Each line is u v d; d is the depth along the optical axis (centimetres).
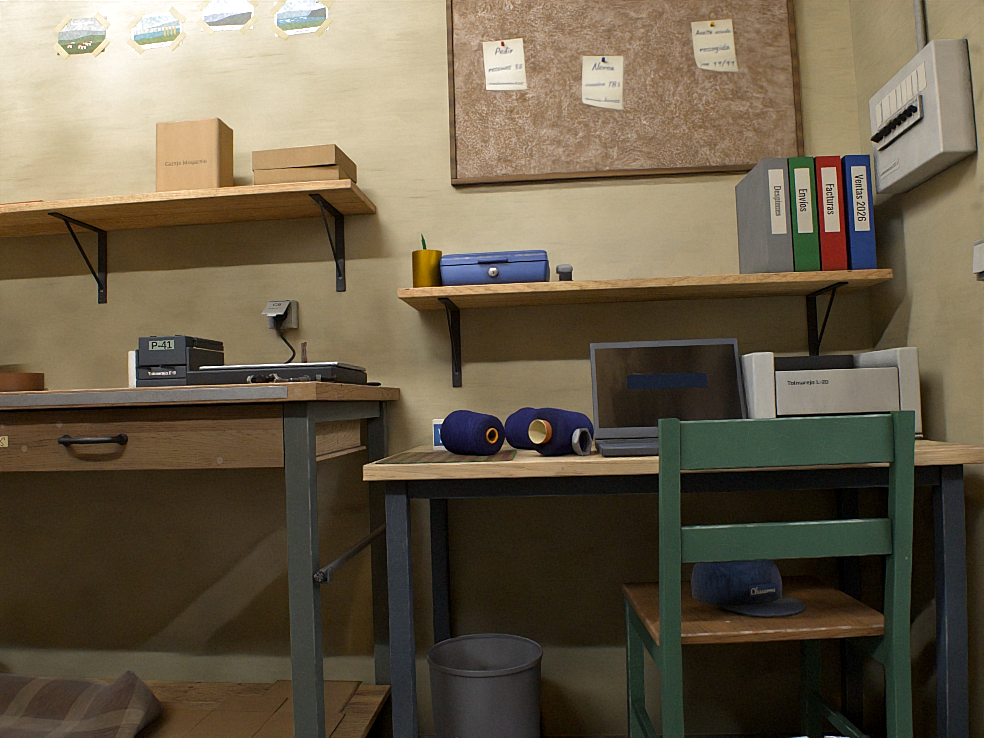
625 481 136.5
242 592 198.6
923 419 161.4
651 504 190.3
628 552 190.4
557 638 191.2
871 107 165.1
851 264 165.0
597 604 190.6
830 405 152.1
